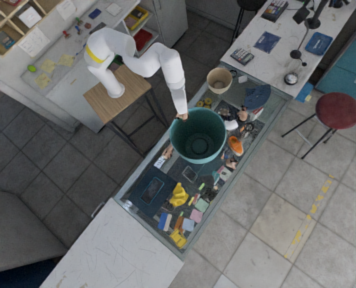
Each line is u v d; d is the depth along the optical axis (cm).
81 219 223.4
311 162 210.1
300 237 190.6
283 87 136.8
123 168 235.4
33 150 259.1
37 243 191.8
